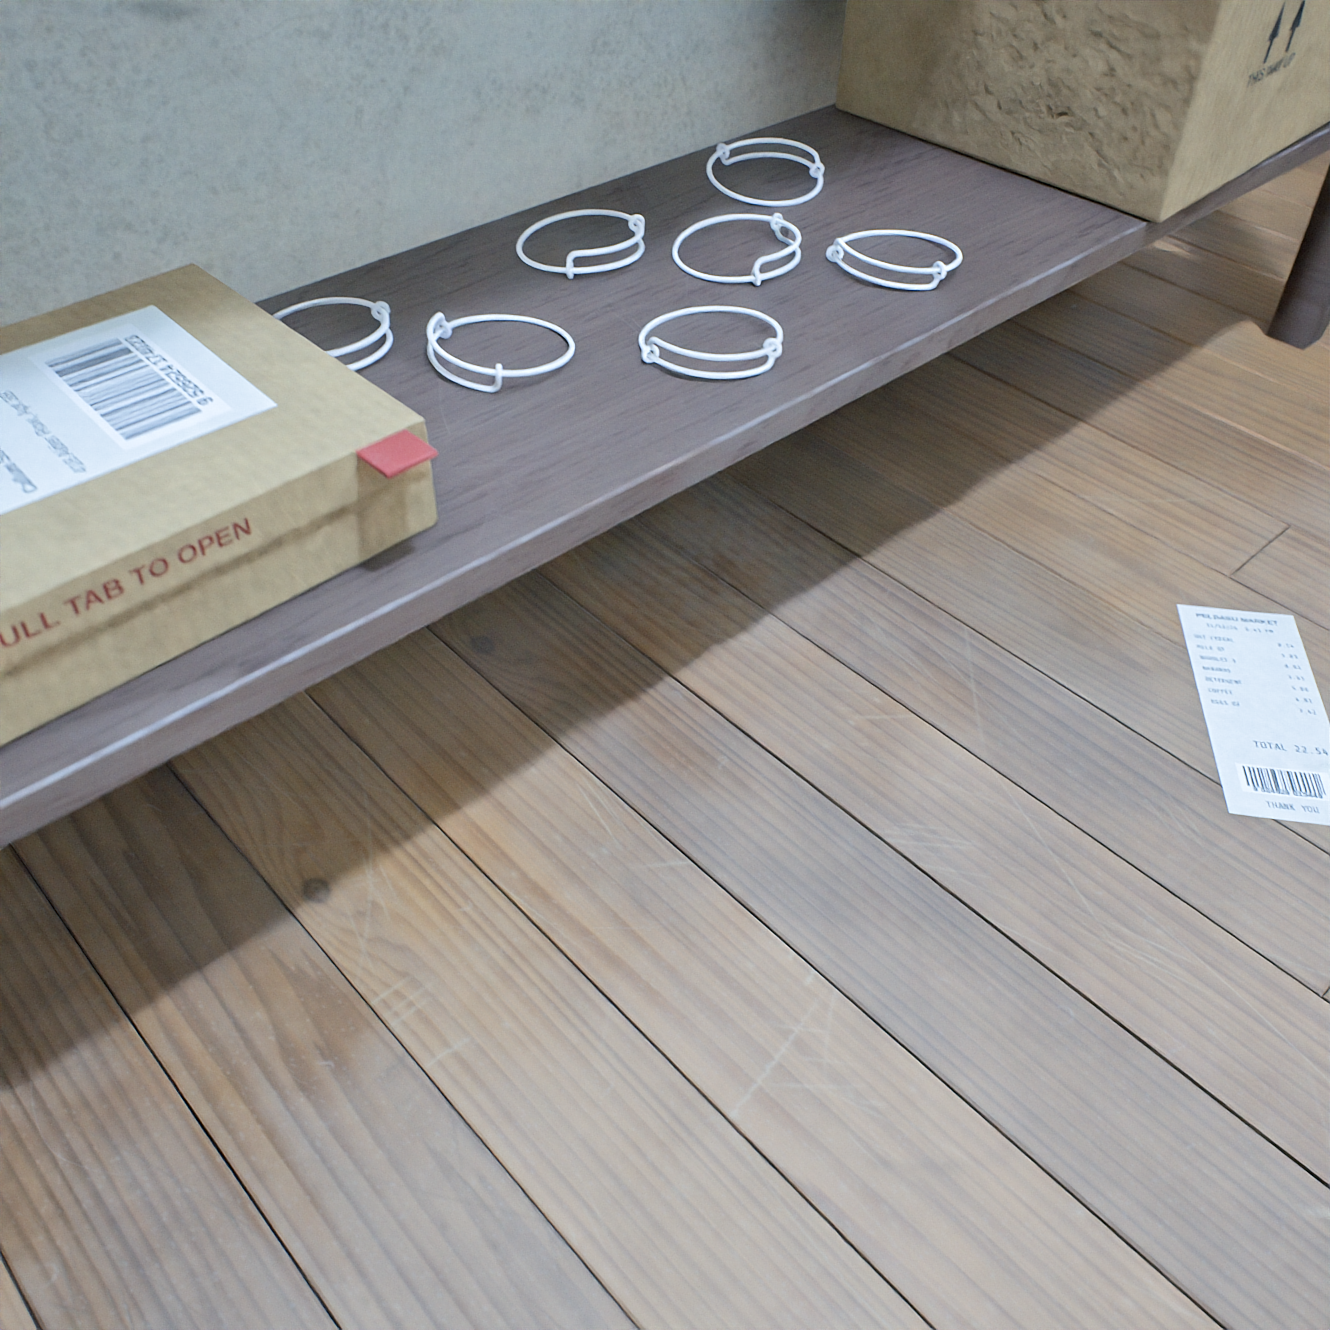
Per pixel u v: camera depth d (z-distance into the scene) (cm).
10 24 56.7
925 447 90.7
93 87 60.5
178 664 44.0
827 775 67.7
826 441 91.2
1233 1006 58.2
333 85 68.7
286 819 64.6
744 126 92.0
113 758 41.4
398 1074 54.6
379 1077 54.5
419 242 77.9
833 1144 52.9
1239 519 85.4
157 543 40.9
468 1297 48.1
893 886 62.6
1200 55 65.8
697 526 83.2
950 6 74.3
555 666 73.3
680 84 85.7
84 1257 48.8
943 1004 57.8
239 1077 54.3
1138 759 69.2
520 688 71.9
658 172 75.5
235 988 57.4
